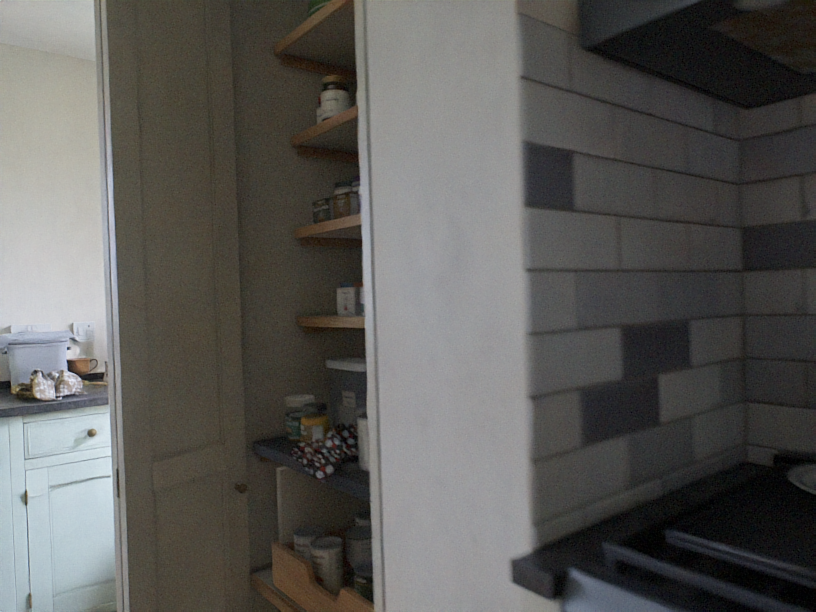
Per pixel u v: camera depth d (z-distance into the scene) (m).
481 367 0.831
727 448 1.084
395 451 0.993
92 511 2.198
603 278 0.859
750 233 1.110
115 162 1.249
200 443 1.413
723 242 1.081
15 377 2.346
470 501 0.857
